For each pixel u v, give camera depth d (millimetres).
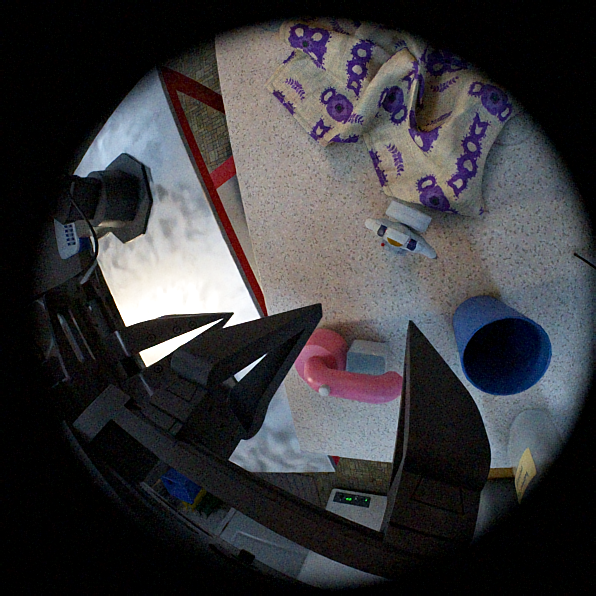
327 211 289
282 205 306
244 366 95
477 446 52
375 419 342
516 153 208
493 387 197
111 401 83
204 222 492
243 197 321
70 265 1744
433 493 52
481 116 184
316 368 268
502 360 225
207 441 85
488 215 233
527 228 223
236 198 922
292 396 383
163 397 81
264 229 323
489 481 410
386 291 290
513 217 225
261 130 288
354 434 362
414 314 286
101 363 158
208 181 500
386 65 194
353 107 247
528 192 214
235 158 310
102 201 475
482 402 284
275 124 281
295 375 369
